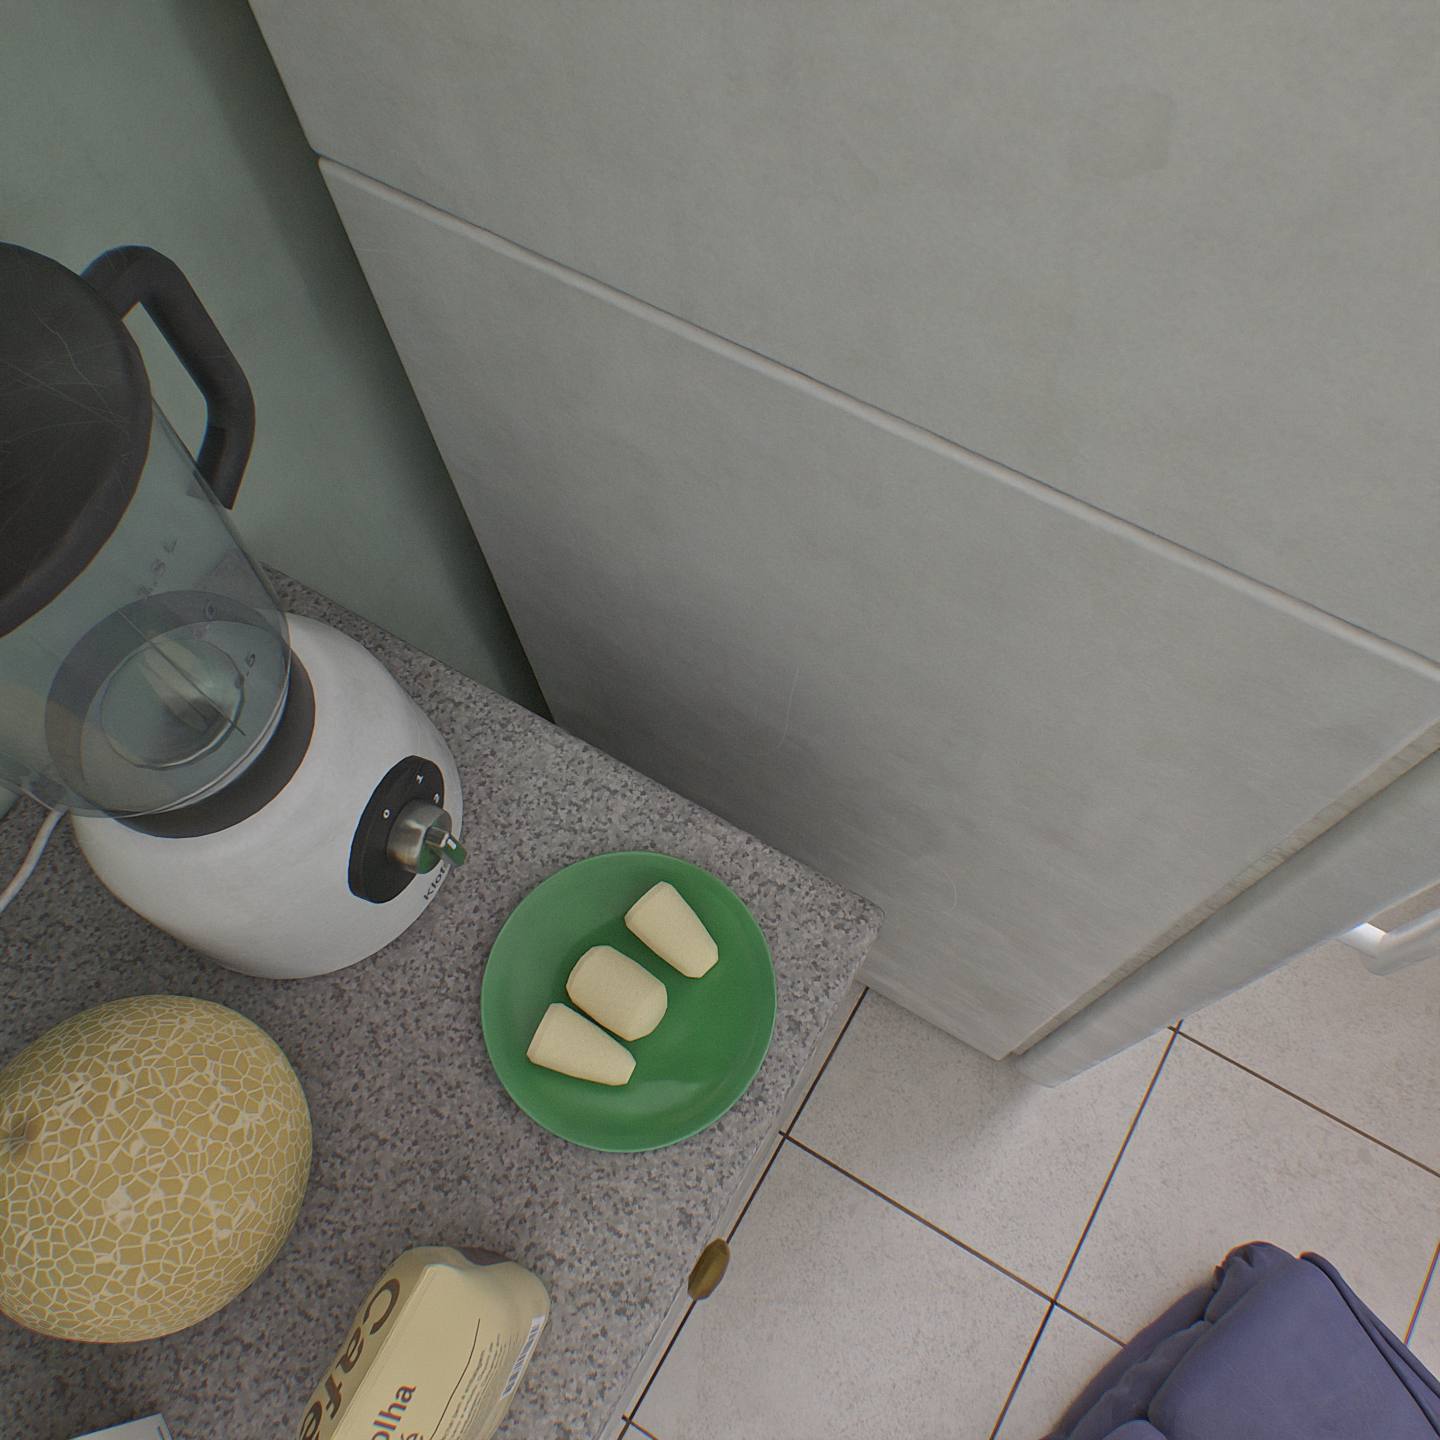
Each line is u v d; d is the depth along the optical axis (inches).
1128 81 12.70
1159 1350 47.67
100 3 20.60
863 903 25.90
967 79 13.70
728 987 24.99
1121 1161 54.84
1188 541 18.27
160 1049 20.43
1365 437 14.89
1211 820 25.20
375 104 20.03
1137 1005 37.83
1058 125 13.57
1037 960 39.46
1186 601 19.51
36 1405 22.80
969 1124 55.68
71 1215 19.02
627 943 25.48
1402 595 16.81
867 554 23.66
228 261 25.75
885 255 16.68
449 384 27.27
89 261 22.78
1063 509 19.26
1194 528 17.95
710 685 34.42
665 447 24.41
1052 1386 51.55
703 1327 52.89
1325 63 11.49
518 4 16.43
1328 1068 56.03
